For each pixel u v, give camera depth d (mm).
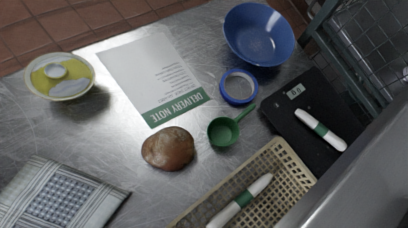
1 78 470
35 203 437
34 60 454
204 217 563
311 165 693
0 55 1114
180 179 565
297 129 703
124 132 539
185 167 576
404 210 193
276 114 685
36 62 457
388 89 767
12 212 419
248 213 609
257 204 626
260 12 729
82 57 488
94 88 535
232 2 749
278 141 615
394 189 193
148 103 574
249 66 719
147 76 588
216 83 662
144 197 525
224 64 686
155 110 577
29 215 431
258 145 670
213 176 598
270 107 682
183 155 536
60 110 500
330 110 773
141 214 515
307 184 661
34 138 471
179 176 565
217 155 615
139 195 522
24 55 1158
